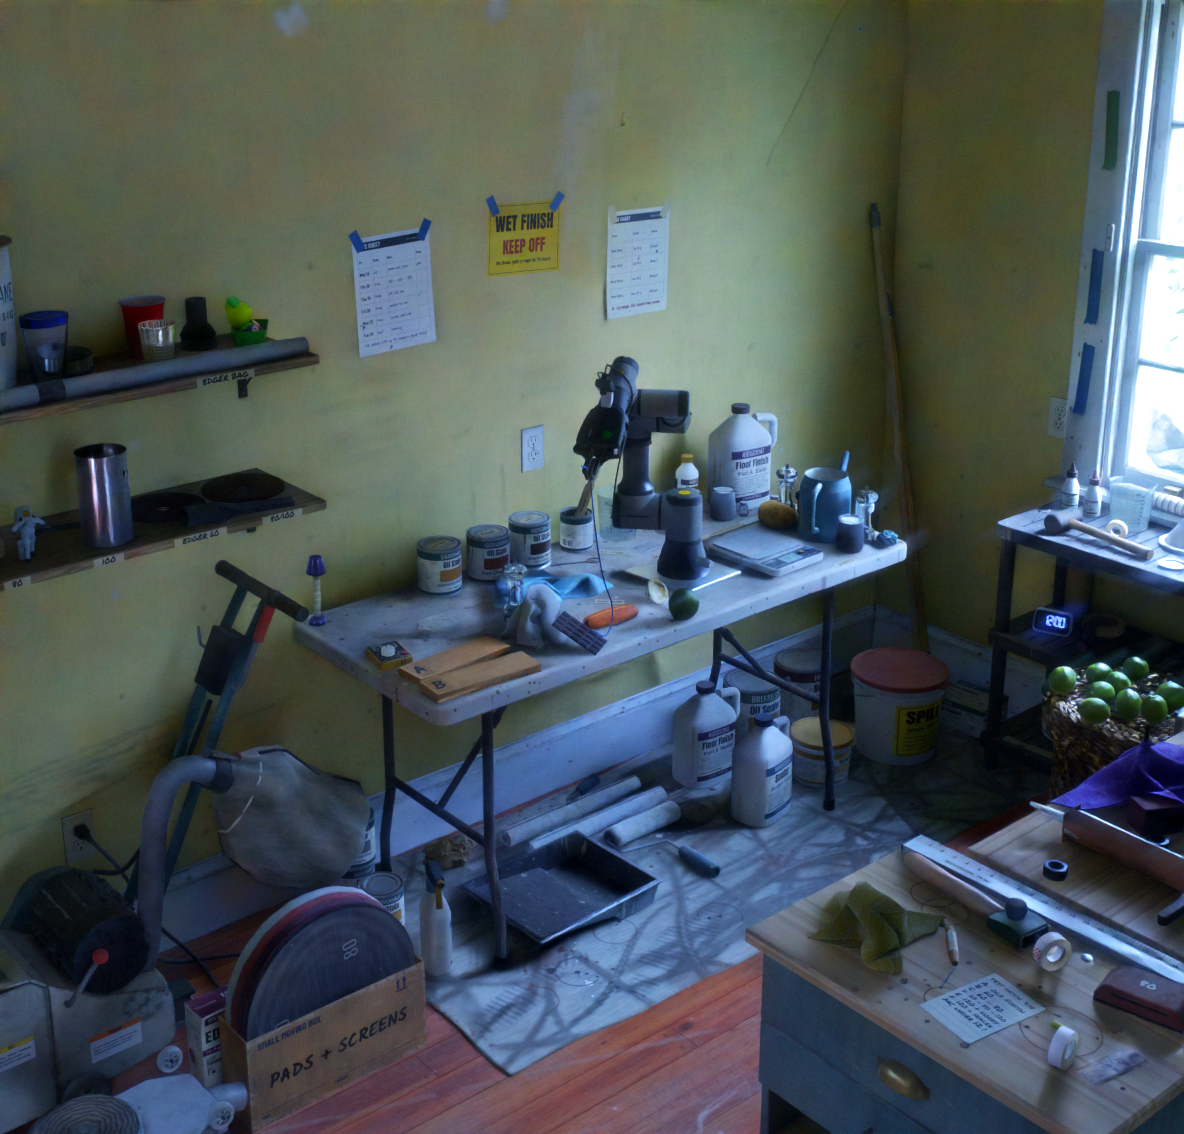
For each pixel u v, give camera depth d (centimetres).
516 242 406.4
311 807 337.1
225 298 359.4
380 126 374.2
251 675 386.6
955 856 272.4
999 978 242.7
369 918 336.9
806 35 454.0
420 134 381.6
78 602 353.9
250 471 371.1
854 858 421.3
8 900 359.8
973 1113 226.5
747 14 438.2
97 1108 290.8
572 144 410.7
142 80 335.9
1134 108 427.4
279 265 366.0
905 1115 237.5
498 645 366.8
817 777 455.2
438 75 380.9
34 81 322.0
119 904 334.4
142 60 335.0
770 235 463.3
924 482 507.5
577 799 442.1
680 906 401.6
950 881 262.3
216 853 392.0
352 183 373.0
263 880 340.9
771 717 434.9
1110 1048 227.6
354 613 389.5
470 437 411.7
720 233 450.6
